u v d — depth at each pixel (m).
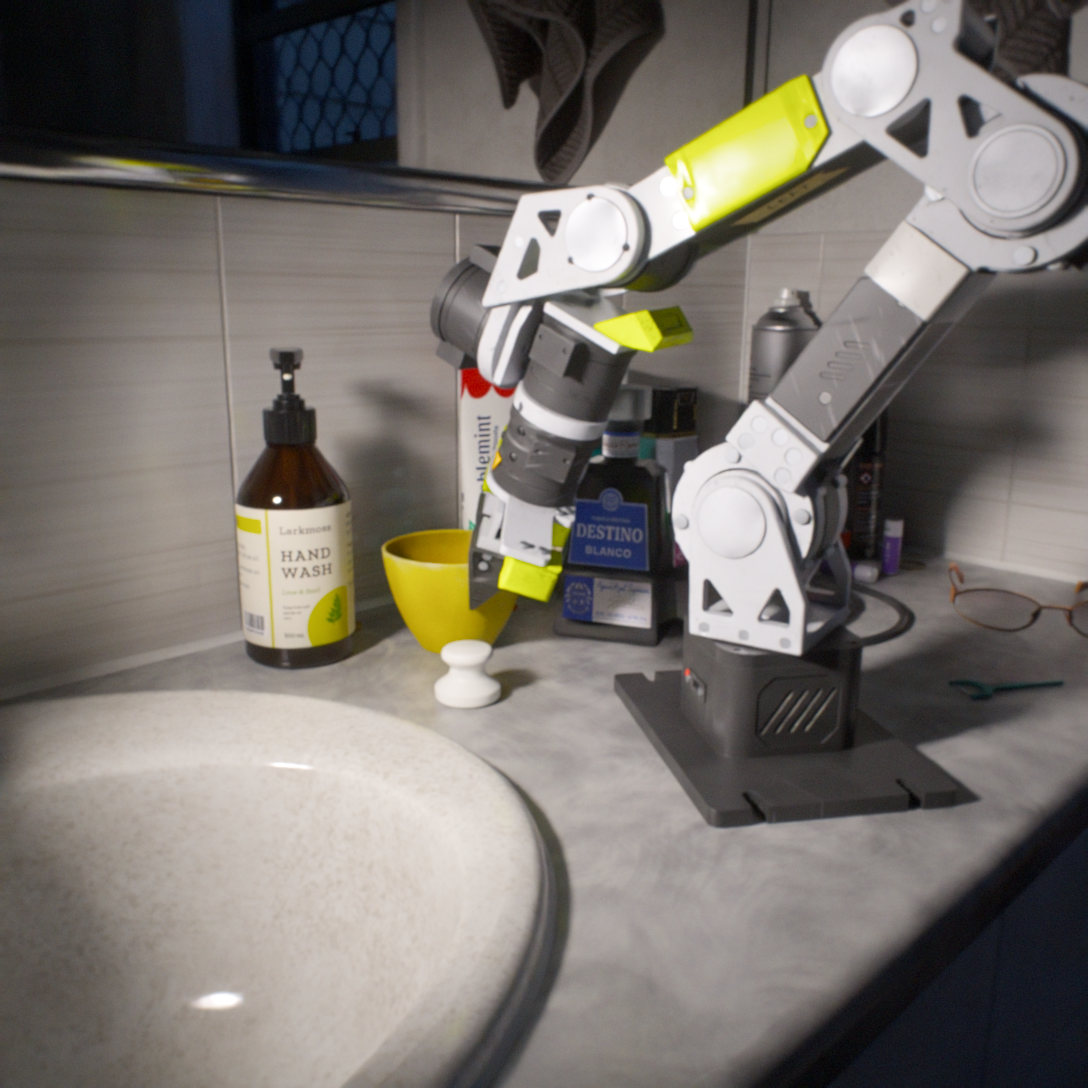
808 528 0.513
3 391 0.601
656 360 1.011
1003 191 0.426
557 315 0.565
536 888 0.410
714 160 0.497
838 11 0.985
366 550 0.804
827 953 0.394
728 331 1.086
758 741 0.534
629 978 0.378
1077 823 0.533
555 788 0.521
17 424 0.609
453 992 0.346
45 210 0.599
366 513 0.797
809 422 0.498
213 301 0.681
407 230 0.778
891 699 0.640
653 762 0.551
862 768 0.526
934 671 0.688
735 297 1.084
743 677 0.525
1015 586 0.890
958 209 0.448
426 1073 0.311
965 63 0.426
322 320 0.741
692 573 0.540
